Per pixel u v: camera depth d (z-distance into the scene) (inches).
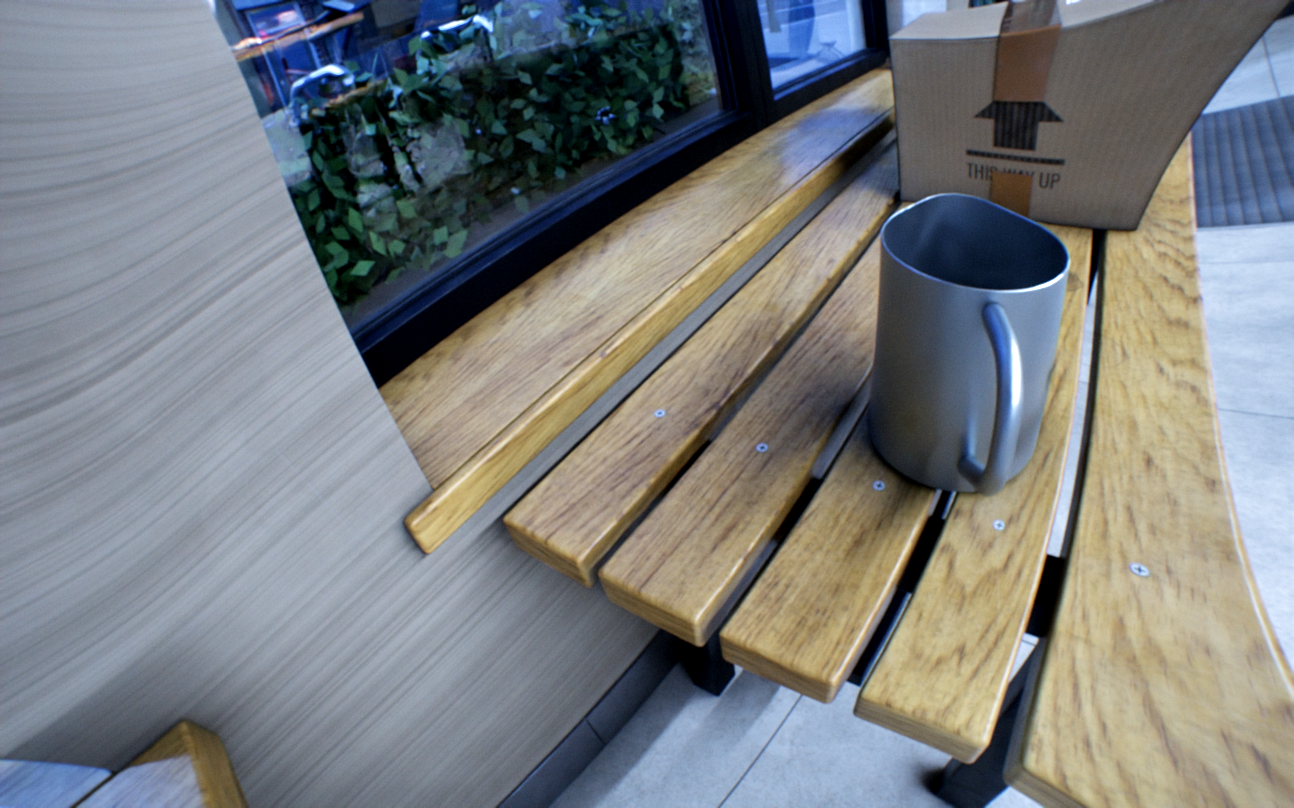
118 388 8.55
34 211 7.29
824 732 24.37
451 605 16.64
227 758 10.64
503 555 17.84
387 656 15.12
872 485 13.71
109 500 8.77
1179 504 10.64
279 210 10.28
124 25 7.52
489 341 20.41
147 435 9.12
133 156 7.90
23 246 7.30
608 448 16.83
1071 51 17.70
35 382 7.69
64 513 8.31
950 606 10.63
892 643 10.44
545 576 19.64
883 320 12.55
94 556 8.76
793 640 11.14
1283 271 41.55
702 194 26.97
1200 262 44.81
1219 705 8.10
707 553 13.40
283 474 11.78
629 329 19.11
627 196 26.54
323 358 11.98
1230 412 31.78
